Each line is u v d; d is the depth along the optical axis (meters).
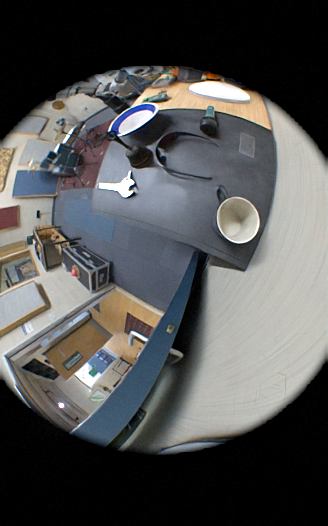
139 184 0.277
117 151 0.264
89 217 1.641
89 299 1.307
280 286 0.105
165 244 1.251
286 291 0.088
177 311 0.320
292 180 0.068
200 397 0.093
